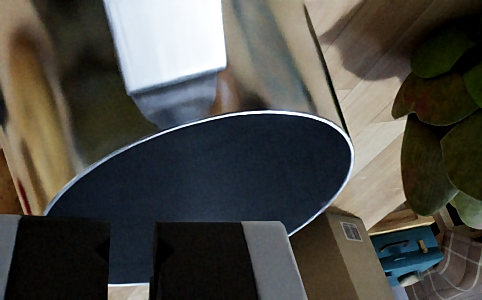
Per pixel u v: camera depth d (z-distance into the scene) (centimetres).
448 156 35.6
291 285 7.6
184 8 12.3
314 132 19.8
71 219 8.2
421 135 36.9
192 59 13.4
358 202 62.5
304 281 61.6
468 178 35.2
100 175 21.3
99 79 14.6
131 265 20.0
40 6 15.6
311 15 33.7
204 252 8.0
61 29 15.2
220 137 22.3
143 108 14.3
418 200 37.8
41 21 15.5
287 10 16.6
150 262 20.3
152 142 22.6
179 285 7.5
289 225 20.2
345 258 60.2
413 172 37.6
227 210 21.3
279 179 20.8
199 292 7.4
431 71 36.2
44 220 8.1
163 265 7.7
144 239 20.7
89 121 14.5
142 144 22.5
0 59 16.3
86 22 15.1
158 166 22.2
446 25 38.0
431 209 37.5
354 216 66.0
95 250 7.8
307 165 20.1
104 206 20.7
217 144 22.3
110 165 21.7
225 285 7.5
